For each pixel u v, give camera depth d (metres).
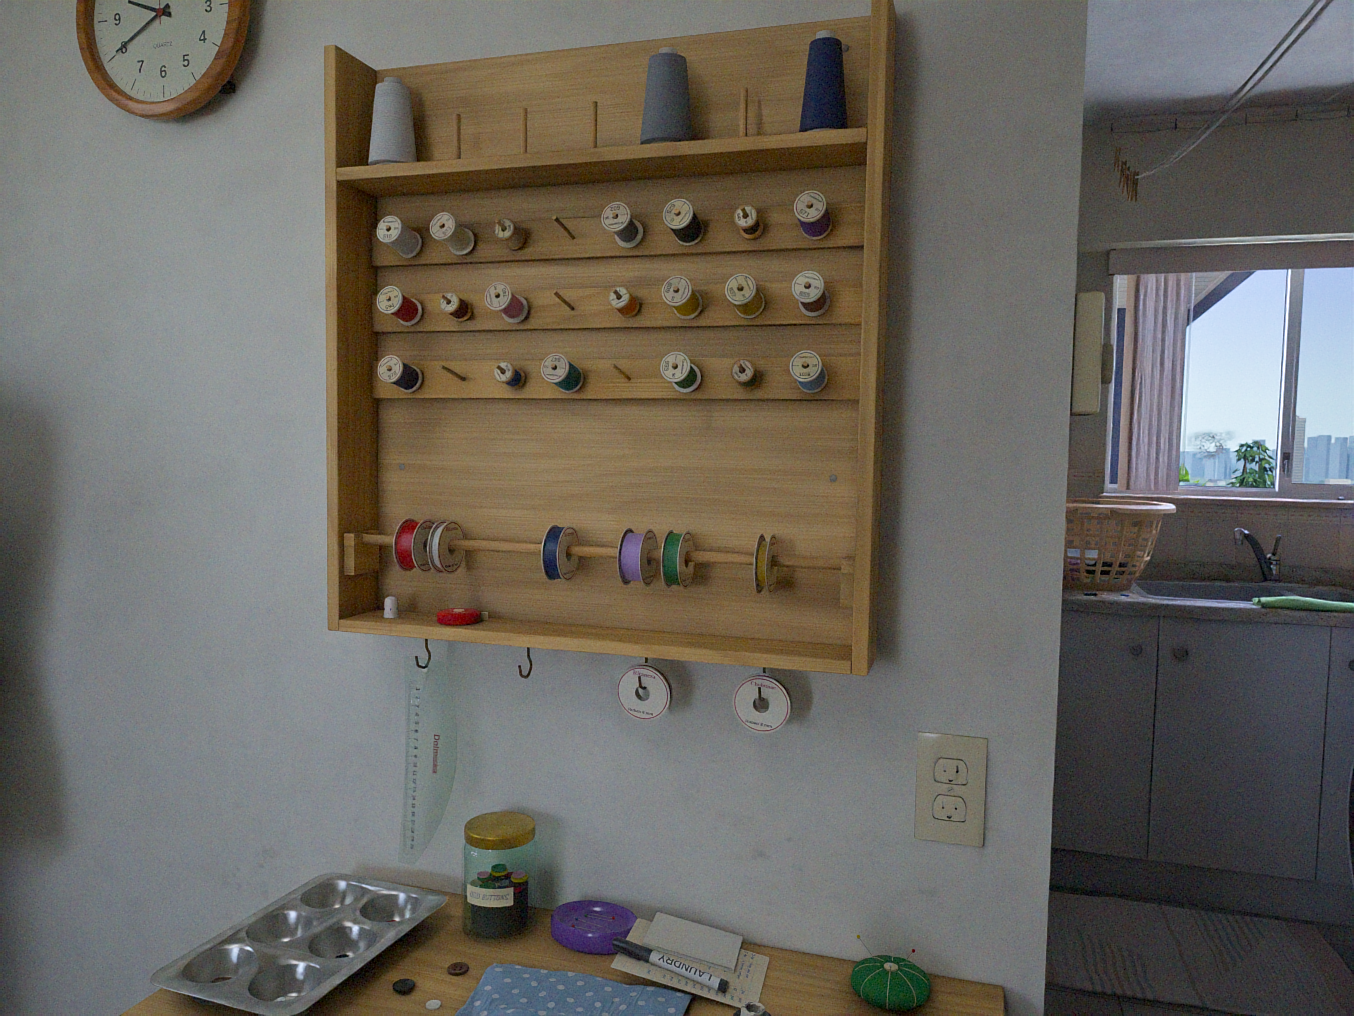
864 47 0.995
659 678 1.043
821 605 1.042
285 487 1.242
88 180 1.306
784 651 0.997
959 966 1.028
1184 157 3.184
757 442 1.052
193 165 1.255
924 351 1.002
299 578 1.244
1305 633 2.761
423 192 1.143
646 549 1.038
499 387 1.125
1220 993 2.446
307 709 1.252
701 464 1.072
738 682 1.081
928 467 1.008
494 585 1.155
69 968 1.399
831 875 1.063
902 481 1.016
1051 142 0.956
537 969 1.016
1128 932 2.753
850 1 1.004
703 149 0.971
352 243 1.129
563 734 1.148
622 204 1.021
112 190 1.295
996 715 1.002
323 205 1.202
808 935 1.075
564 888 1.159
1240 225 3.148
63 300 1.331
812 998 0.982
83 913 1.385
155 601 1.314
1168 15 2.435
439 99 1.139
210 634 1.291
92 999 1.390
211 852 1.311
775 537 1.019
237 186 1.237
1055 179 0.956
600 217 1.077
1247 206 3.139
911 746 1.030
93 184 1.304
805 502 1.041
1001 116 0.968
